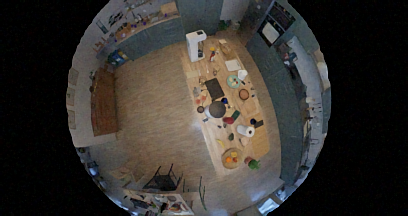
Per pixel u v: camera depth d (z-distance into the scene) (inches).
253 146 37.38
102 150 64.86
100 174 52.65
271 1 21.45
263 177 62.43
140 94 78.45
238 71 44.24
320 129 21.49
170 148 70.22
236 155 34.25
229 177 64.78
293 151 46.34
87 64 38.66
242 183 62.60
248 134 30.08
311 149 28.84
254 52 76.81
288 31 30.77
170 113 75.60
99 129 41.34
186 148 70.46
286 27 28.59
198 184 63.59
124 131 71.63
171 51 86.80
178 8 50.33
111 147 67.17
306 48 23.58
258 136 38.25
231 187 62.12
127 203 44.46
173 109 76.23
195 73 43.39
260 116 40.05
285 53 46.60
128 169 48.85
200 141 71.65
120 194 49.45
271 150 68.58
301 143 37.61
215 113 26.10
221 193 60.76
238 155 36.33
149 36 64.23
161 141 71.18
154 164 66.79
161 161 67.68
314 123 32.54
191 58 41.22
